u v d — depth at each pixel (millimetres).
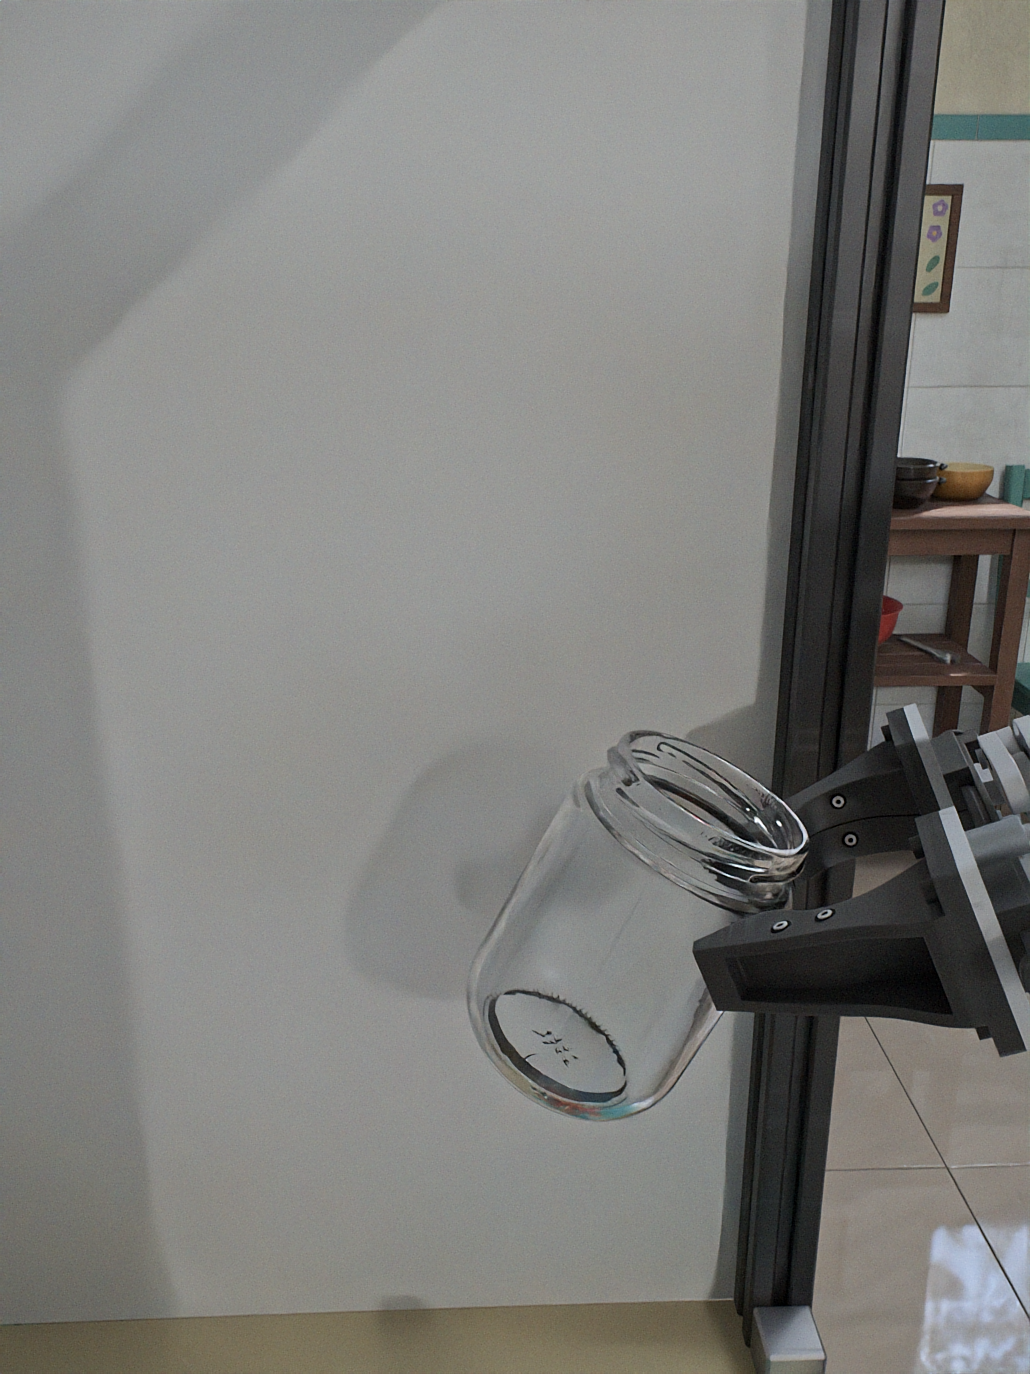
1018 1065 2217
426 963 553
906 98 419
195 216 449
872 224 438
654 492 488
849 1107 2104
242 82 435
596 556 496
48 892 533
